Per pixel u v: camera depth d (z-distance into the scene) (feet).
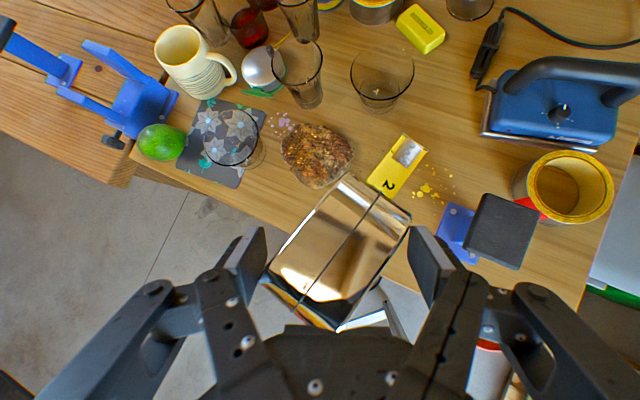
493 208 0.937
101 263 4.915
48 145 1.826
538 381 0.245
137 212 4.952
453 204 1.313
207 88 1.543
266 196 1.504
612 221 2.096
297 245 0.385
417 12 1.446
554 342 0.218
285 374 0.200
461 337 0.203
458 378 0.174
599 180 1.136
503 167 1.319
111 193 5.112
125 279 4.783
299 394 0.187
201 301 0.271
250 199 1.517
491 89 1.280
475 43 1.437
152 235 4.827
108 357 0.215
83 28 1.938
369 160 1.437
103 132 1.764
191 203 4.793
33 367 4.824
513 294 0.272
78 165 1.757
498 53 1.408
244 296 0.347
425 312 3.888
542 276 1.220
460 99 1.405
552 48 1.366
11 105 1.941
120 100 1.533
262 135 1.566
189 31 1.437
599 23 1.346
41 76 1.935
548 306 0.249
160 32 1.812
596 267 2.074
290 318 4.196
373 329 0.239
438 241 0.391
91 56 1.884
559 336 0.219
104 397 0.202
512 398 3.411
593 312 3.550
